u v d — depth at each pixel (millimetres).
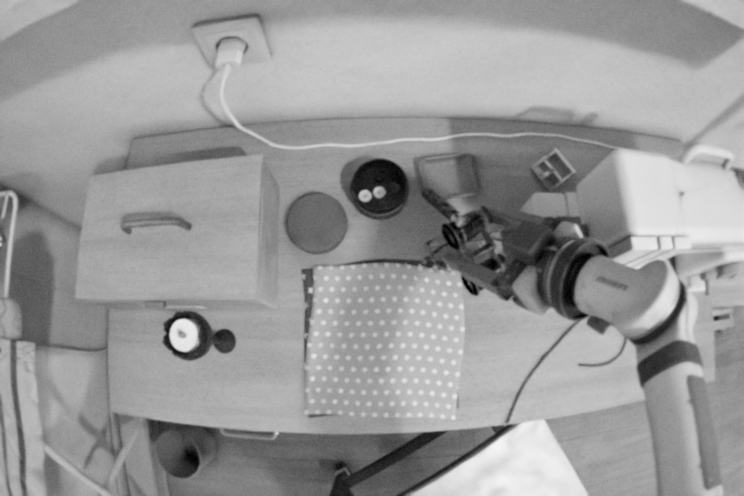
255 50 449
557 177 612
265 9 395
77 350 1015
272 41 451
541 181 607
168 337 427
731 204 340
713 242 342
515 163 620
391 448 1218
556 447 663
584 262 317
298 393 542
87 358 1087
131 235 479
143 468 1076
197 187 494
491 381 547
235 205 488
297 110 608
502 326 564
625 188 343
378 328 561
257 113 607
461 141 627
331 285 574
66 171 710
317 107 604
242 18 398
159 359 548
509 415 533
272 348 555
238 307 530
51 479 762
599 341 558
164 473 1166
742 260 395
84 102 500
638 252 341
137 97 520
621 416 1229
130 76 469
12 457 348
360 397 540
